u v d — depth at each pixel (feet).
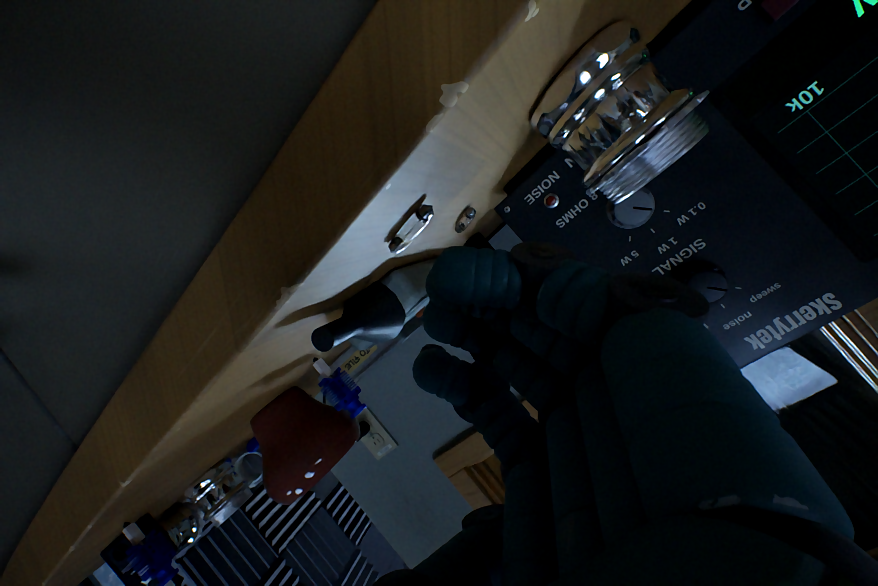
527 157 0.859
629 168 0.506
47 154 0.624
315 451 1.065
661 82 0.486
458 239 1.173
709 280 0.776
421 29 0.337
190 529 1.583
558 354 0.254
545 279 0.207
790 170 0.732
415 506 2.541
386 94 0.361
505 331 0.294
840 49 0.668
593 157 0.530
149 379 0.584
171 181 0.550
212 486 1.448
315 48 0.432
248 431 1.388
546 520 0.262
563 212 0.886
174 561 4.382
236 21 0.457
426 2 0.331
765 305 0.799
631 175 0.511
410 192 0.466
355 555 6.277
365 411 2.471
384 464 2.547
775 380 6.181
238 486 1.496
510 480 0.305
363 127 0.377
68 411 0.788
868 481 4.104
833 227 0.731
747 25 0.703
